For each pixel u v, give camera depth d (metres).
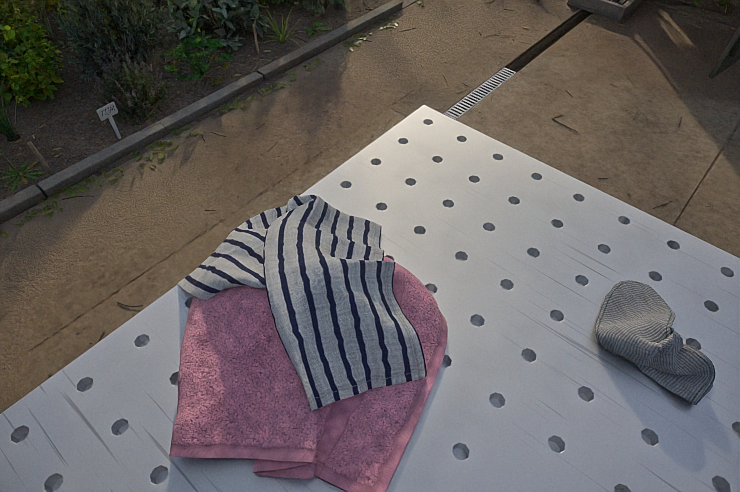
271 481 0.337
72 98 2.101
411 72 2.285
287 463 0.330
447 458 0.349
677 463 0.349
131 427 0.360
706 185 1.812
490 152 0.570
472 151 0.571
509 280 0.452
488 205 0.514
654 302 0.433
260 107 2.088
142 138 1.889
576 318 0.426
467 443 0.356
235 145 1.920
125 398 0.374
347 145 1.931
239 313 0.375
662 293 0.444
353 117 2.050
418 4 2.746
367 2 2.743
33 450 0.348
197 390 0.354
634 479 0.342
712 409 0.375
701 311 0.432
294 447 0.329
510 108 2.111
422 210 0.508
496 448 0.354
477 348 0.406
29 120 1.990
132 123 1.996
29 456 0.346
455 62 2.356
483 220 0.500
